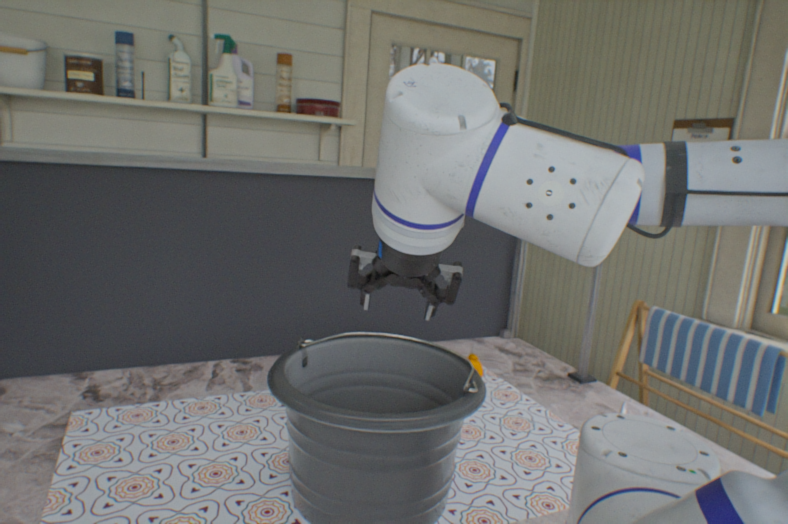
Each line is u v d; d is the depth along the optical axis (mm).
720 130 1876
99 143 2077
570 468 1109
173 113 2162
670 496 563
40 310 1345
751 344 1477
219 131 2247
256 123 2301
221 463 1044
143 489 951
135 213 1387
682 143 543
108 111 2069
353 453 795
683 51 2007
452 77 481
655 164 536
